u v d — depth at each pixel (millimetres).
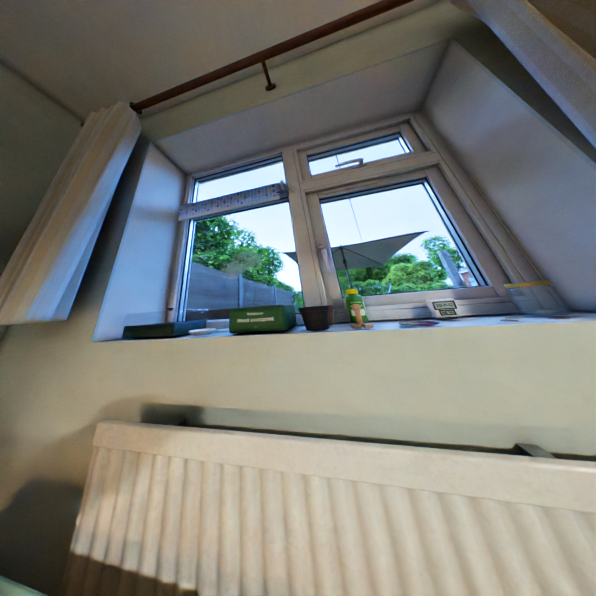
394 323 461
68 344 514
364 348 328
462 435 259
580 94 310
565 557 169
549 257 441
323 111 760
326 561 202
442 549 185
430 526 193
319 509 218
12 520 377
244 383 358
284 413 323
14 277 446
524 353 273
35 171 748
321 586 197
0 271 619
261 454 251
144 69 775
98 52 717
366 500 211
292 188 794
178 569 231
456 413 269
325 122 806
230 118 760
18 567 342
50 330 553
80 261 521
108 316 545
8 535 368
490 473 195
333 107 747
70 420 426
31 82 790
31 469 407
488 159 537
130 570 244
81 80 795
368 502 210
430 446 263
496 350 282
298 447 244
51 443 417
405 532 195
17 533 365
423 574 186
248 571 215
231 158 957
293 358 352
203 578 222
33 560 340
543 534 174
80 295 576
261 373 357
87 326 520
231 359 382
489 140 522
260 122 785
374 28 701
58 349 517
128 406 402
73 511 353
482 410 263
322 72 683
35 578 329
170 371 407
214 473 260
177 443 283
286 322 432
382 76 657
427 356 301
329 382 323
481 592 171
